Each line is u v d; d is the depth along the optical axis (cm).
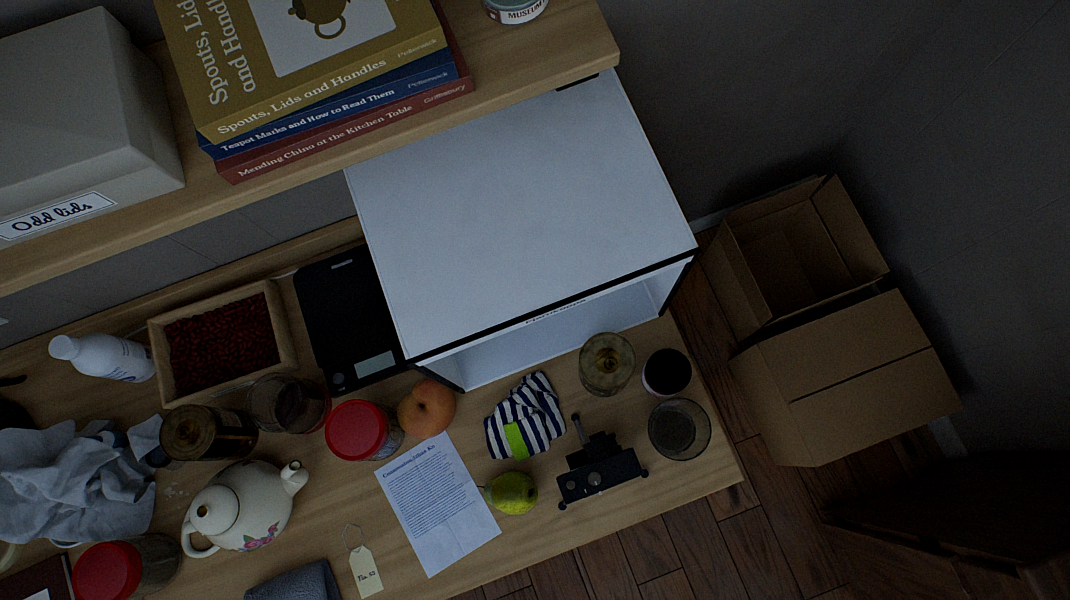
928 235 137.9
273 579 89.8
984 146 114.2
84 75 46.4
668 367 88.0
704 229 179.8
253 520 84.6
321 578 88.4
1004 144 109.8
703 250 178.7
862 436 136.5
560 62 52.8
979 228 122.8
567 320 98.2
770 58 101.5
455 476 94.0
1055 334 114.6
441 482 93.9
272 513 86.9
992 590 87.1
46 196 46.8
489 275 67.6
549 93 72.3
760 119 123.4
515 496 85.7
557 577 160.6
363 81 47.9
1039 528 89.8
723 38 90.6
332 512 93.9
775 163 152.1
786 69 107.3
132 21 53.4
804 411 138.0
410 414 89.4
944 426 157.0
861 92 129.7
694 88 101.5
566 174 69.8
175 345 99.0
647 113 103.5
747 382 160.5
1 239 50.5
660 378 87.7
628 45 83.5
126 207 52.0
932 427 162.2
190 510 81.3
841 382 140.1
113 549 83.4
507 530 91.8
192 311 99.0
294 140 49.8
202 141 47.6
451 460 94.5
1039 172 105.2
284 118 47.7
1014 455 132.9
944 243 134.0
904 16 105.1
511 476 87.7
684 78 97.2
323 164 52.0
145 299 97.4
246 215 87.8
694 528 161.4
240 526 83.5
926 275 143.7
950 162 123.6
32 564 94.8
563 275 67.1
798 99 121.1
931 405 137.1
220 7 47.5
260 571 92.5
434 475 94.2
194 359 98.3
